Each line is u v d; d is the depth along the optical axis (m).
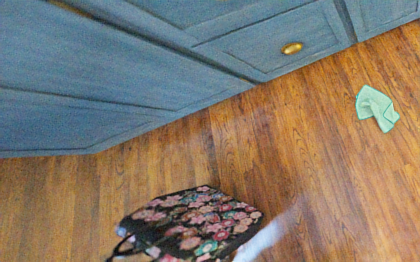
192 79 0.651
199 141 0.879
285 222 0.759
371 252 0.719
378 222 0.751
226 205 0.732
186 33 0.493
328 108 0.917
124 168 0.846
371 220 0.754
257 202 0.786
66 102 0.514
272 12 0.552
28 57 0.395
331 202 0.780
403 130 0.872
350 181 0.805
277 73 0.835
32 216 0.790
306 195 0.791
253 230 0.713
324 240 0.736
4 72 0.399
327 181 0.807
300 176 0.816
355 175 0.812
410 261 0.706
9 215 0.794
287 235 0.744
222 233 0.605
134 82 0.560
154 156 0.861
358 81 0.962
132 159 0.859
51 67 0.430
